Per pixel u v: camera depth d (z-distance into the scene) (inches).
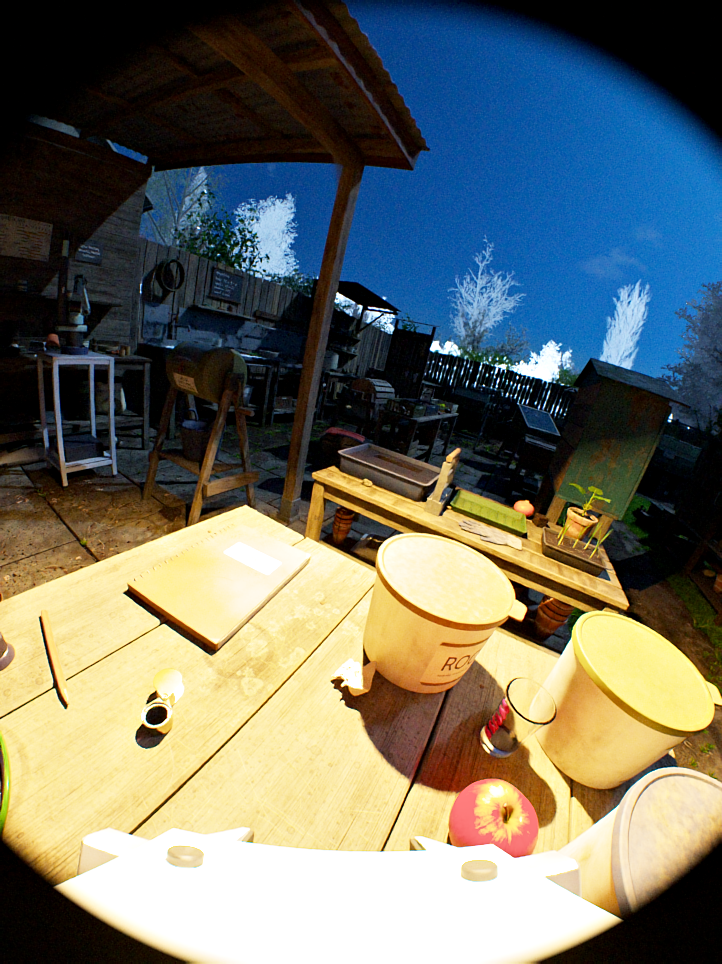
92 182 71.24
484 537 43.29
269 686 11.59
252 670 12.05
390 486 50.79
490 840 6.24
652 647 10.81
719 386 469.41
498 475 181.73
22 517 56.19
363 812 8.11
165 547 17.51
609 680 8.98
